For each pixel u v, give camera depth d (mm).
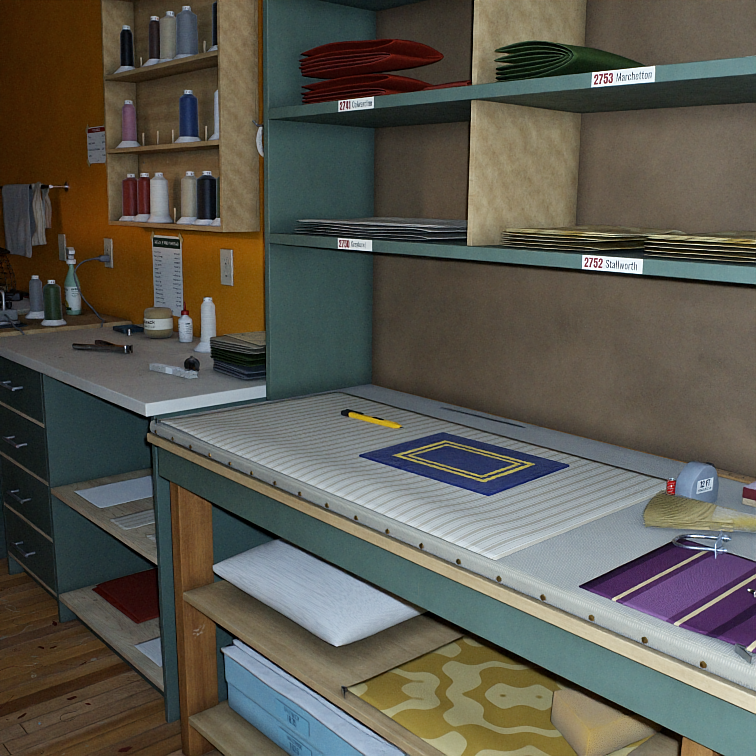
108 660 2509
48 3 3597
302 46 2001
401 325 2199
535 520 1336
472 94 1514
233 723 2017
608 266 1352
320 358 2186
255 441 1723
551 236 1474
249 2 2479
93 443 2700
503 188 1607
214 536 2214
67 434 2639
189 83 2809
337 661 1689
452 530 1283
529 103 1567
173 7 2827
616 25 1642
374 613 1725
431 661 1689
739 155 1497
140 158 3119
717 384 1583
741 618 1021
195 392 2137
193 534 1969
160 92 2956
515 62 1497
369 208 2214
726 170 1518
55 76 3626
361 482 1479
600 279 1743
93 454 2706
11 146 4103
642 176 1644
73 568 2720
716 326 1570
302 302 2120
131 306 3342
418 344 2162
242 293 2746
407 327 2184
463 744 1415
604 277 1736
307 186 2075
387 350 2251
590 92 1389
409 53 1859
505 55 1554
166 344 2822
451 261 2043
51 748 2094
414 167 2095
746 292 1520
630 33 1622
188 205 2748
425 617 1874
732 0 1469
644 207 1649
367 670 1657
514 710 1526
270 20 1933
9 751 2076
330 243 1859
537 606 1128
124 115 2998
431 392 2148
